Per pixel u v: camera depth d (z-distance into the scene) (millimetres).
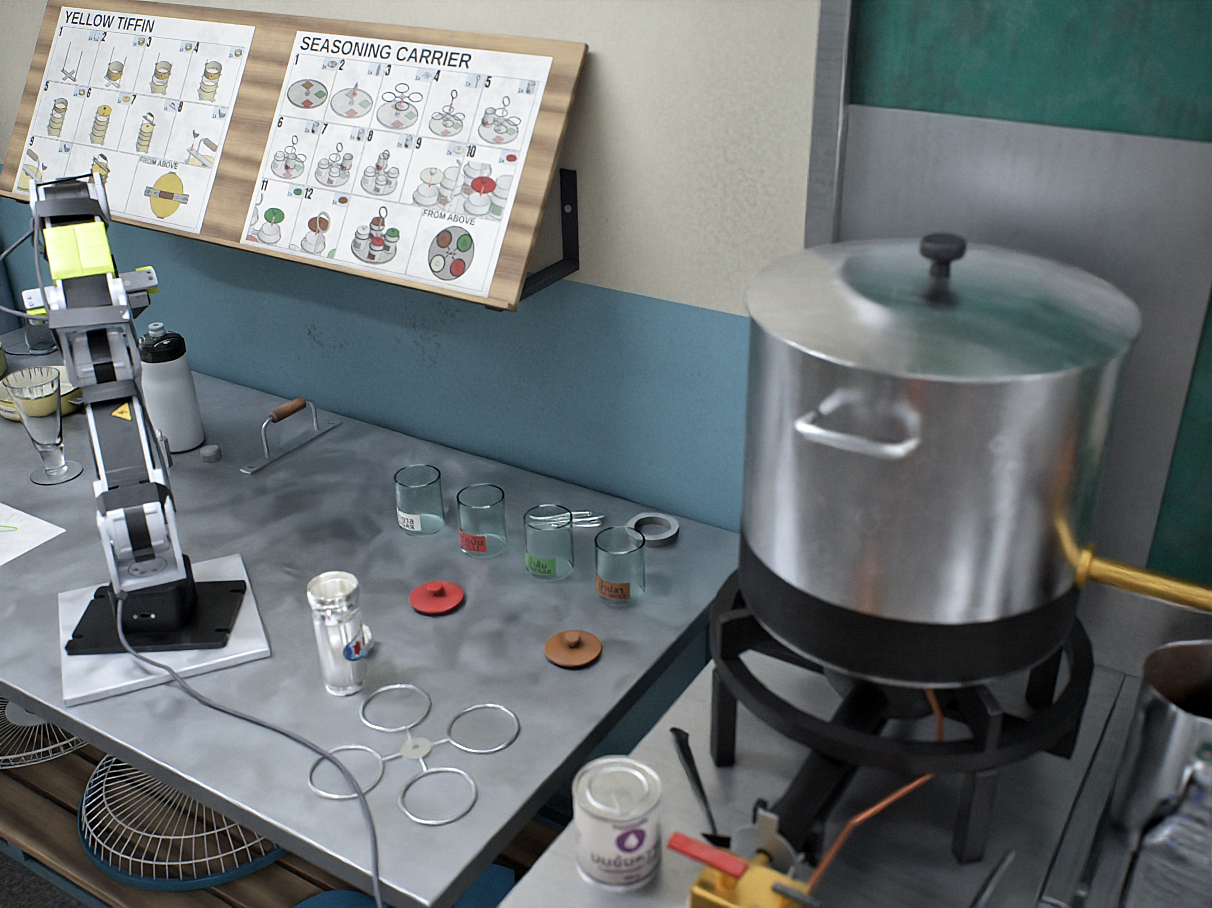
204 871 1560
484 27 1523
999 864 1027
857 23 1138
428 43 1547
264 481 1762
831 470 928
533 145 1455
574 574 1538
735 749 1178
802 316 936
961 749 993
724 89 1386
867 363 871
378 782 1216
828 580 972
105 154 1801
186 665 1366
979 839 1034
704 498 1652
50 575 1554
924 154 1153
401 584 1524
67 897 2110
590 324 1631
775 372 946
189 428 1833
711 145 1424
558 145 1441
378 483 1752
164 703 1329
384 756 1249
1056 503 924
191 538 1627
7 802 1673
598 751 1994
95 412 1400
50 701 1335
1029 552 935
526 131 1461
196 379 2079
